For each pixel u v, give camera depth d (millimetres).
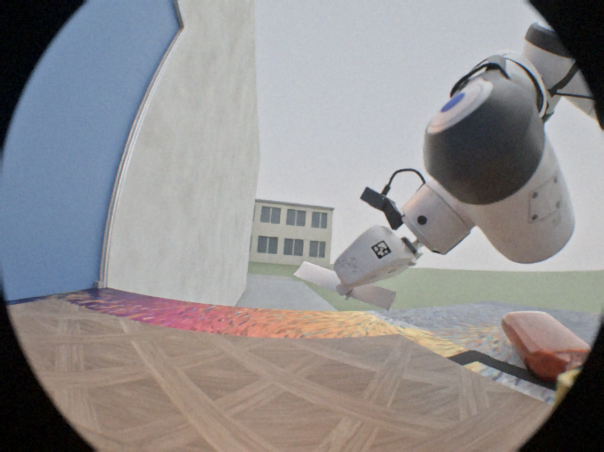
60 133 254
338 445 111
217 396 157
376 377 213
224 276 2593
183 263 1254
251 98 2952
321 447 109
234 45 1551
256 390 177
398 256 212
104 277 420
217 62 1282
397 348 297
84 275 363
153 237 869
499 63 143
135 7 317
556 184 99
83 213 357
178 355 216
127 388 129
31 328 133
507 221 128
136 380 145
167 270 1030
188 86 964
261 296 4807
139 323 279
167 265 1029
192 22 776
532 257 136
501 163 100
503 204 120
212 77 1268
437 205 225
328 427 132
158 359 195
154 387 144
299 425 133
